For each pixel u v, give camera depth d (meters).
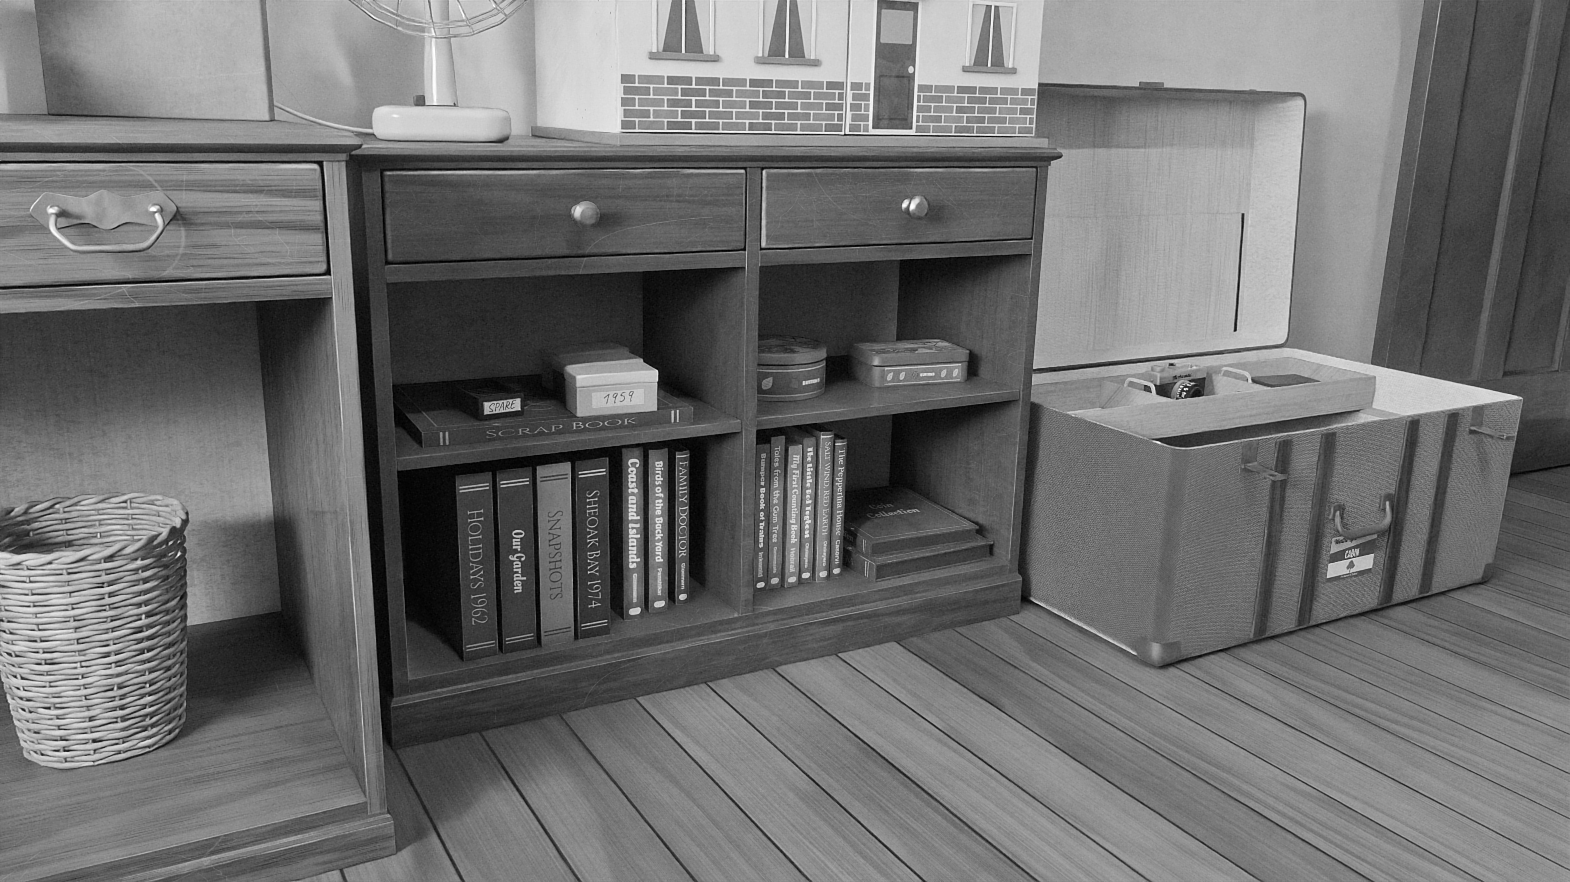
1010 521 2.022
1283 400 2.284
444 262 1.488
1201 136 2.514
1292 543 1.943
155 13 1.438
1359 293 2.892
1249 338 2.641
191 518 1.741
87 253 1.070
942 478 2.171
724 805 1.486
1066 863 1.389
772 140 1.652
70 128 1.079
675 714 1.703
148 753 1.431
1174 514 1.804
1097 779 1.565
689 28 1.581
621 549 1.756
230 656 1.680
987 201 1.841
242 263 1.159
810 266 2.128
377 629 1.625
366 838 1.351
